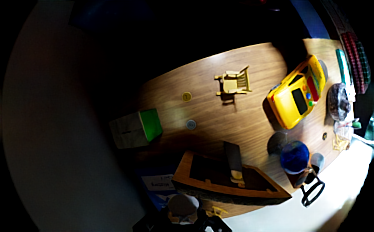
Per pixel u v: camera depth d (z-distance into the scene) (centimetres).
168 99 29.7
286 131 25.4
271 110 25.6
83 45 32.3
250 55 24.4
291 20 50.7
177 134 30.7
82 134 28.9
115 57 56.6
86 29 30.8
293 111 18.4
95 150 32.5
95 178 27.7
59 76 21.4
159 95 29.9
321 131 22.2
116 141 24.1
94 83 39.1
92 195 23.2
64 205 11.7
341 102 12.5
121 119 22.8
